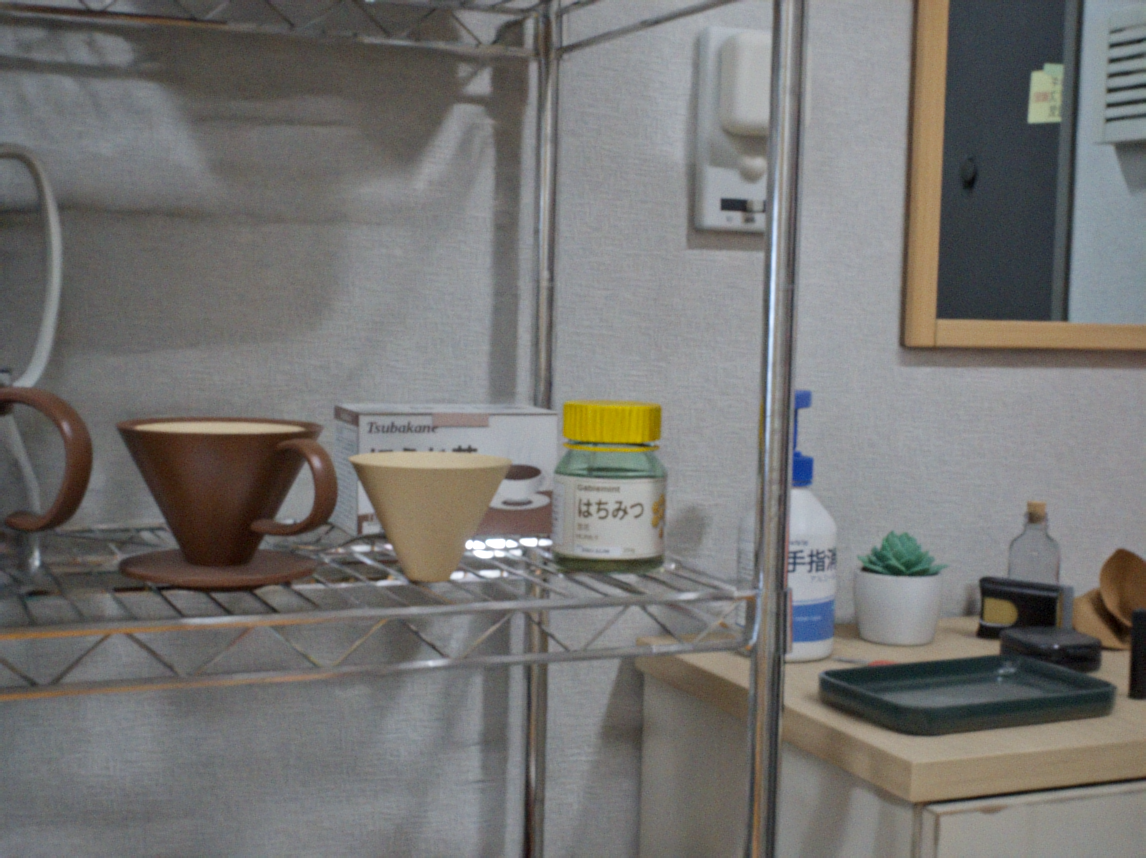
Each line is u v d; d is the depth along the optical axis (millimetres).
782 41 876
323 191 1158
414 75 1177
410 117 1178
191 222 1124
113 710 1129
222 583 821
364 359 1179
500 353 1219
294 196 1150
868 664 1181
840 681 1090
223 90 1126
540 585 906
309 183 1154
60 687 760
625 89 1242
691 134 1266
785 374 888
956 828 945
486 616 1231
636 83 1245
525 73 1210
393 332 1186
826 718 1033
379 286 1179
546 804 1262
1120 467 1455
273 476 840
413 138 1181
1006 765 966
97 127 1096
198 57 1118
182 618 781
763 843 906
